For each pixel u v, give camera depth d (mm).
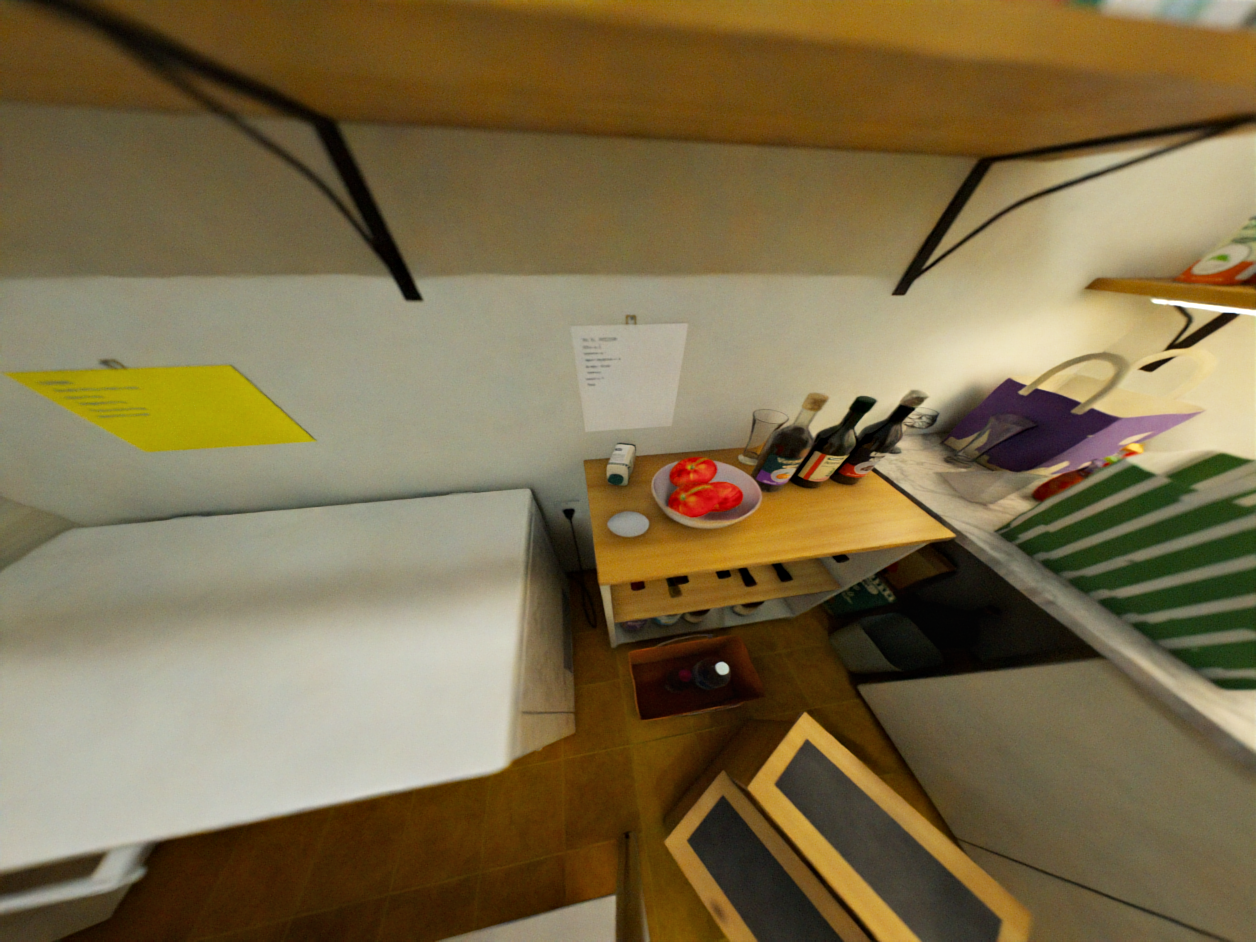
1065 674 547
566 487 928
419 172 378
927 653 1011
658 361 631
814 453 679
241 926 707
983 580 1129
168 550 638
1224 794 415
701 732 992
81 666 470
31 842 337
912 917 491
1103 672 503
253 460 680
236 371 526
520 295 501
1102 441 668
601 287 509
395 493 836
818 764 631
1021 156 409
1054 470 765
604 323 556
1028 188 487
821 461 678
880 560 810
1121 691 488
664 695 1066
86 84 254
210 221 384
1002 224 523
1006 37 187
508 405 665
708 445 870
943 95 246
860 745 972
